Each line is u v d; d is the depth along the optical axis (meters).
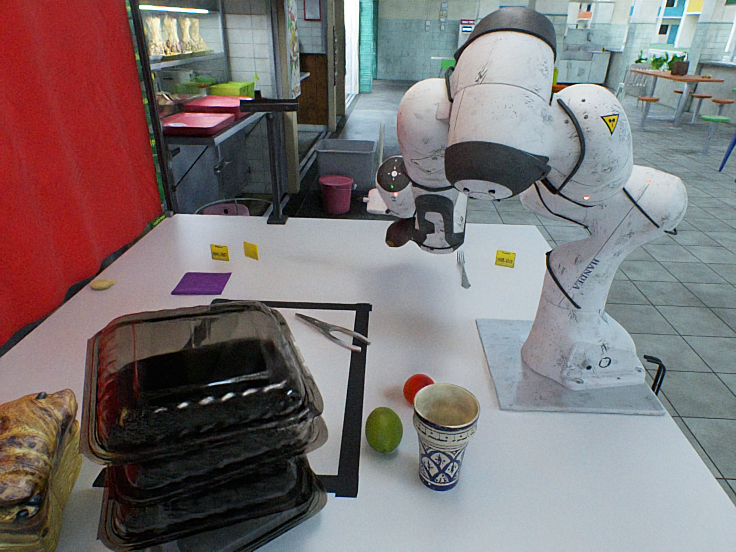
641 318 2.621
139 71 1.601
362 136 6.700
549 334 0.898
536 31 0.536
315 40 6.379
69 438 0.681
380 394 0.878
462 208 0.938
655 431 0.813
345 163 4.002
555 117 0.557
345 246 1.457
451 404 0.709
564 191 0.674
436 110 0.609
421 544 0.626
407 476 0.720
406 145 0.659
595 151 0.559
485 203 4.272
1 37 0.961
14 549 0.569
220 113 3.064
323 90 6.648
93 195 1.282
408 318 1.107
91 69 1.234
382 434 0.725
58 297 1.121
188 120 2.898
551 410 0.847
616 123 0.549
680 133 7.428
